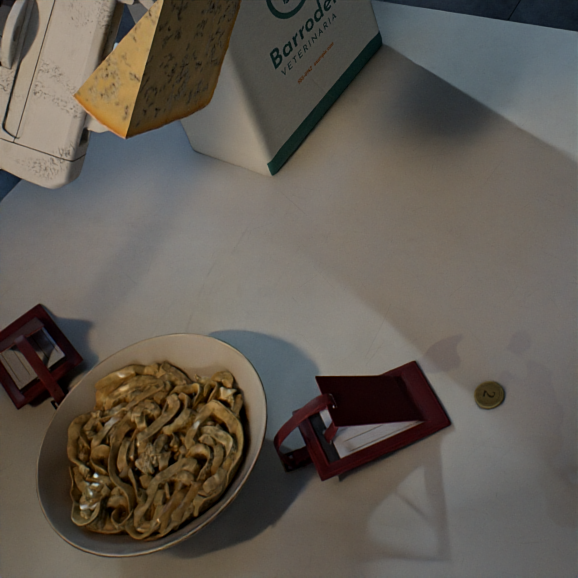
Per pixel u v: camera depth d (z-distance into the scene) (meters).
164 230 1.158
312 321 1.021
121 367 0.976
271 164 1.170
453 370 0.945
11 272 1.166
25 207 1.238
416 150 1.157
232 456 0.895
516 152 1.120
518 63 1.220
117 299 1.100
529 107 1.164
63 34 0.776
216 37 0.792
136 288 1.105
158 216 1.176
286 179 1.171
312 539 0.861
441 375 0.944
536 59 1.218
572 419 0.884
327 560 0.846
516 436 0.885
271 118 1.156
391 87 1.242
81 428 0.944
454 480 0.870
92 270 1.139
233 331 1.035
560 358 0.929
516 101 1.176
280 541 0.866
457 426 0.904
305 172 1.172
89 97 0.735
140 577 0.872
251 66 1.113
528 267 1.008
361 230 1.091
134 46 0.716
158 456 0.900
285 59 1.156
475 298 0.996
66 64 0.777
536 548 0.814
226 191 1.179
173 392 0.954
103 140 1.294
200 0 0.748
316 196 1.141
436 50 1.271
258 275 1.079
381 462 0.897
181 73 0.764
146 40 0.712
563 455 0.863
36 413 1.018
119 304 1.095
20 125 0.786
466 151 1.138
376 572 0.829
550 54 1.219
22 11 0.770
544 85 1.184
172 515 0.872
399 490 0.874
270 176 1.180
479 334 0.966
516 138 1.135
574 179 1.074
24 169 0.785
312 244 1.093
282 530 0.873
